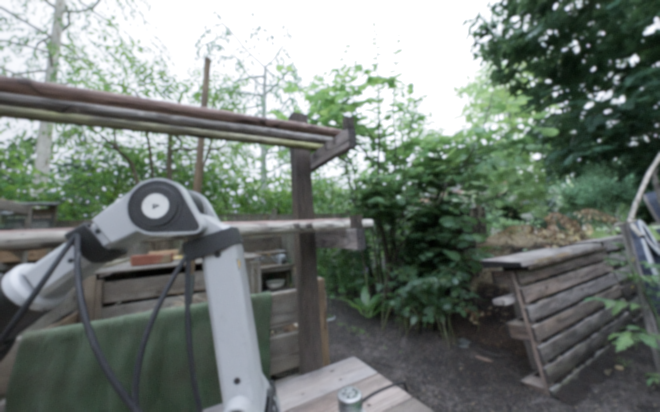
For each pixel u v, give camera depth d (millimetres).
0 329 257
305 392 569
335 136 624
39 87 373
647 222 4615
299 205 711
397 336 2585
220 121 501
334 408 510
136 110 475
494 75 5884
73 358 644
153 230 268
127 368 682
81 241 271
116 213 281
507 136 2896
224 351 278
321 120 2903
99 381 656
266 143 643
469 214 3171
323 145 676
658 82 3433
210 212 352
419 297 2749
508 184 7818
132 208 268
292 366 901
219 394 780
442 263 2817
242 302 291
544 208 6992
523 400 1543
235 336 282
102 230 277
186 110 463
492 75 5873
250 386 277
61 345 634
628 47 4751
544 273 1883
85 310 232
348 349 2367
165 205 272
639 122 4016
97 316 1444
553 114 6329
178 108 457
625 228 1748
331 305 3848
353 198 3488
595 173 4395
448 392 1666
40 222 3470
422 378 1837
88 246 273
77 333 652
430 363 2034
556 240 3108
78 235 269
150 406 693
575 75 5291
